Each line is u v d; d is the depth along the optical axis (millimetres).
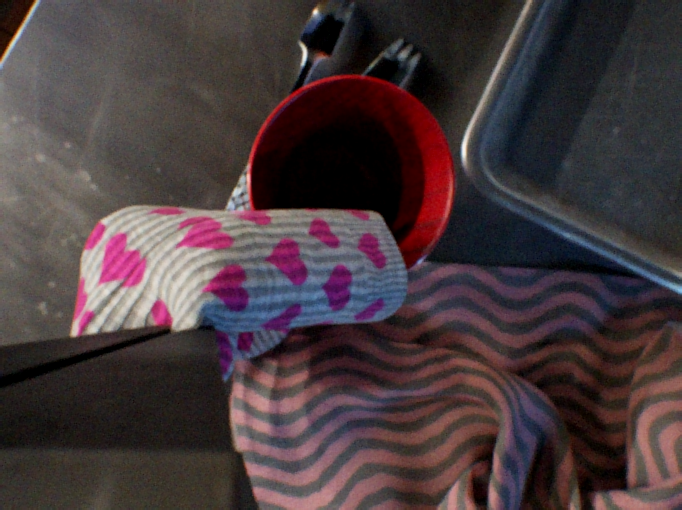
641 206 289
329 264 147
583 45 288
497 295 280
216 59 272
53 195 264
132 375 52
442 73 282
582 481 277
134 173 268
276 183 224
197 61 271
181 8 271
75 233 265
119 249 131
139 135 268
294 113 194
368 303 161
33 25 265
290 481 255
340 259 152
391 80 266
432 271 278
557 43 287
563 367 281
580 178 287
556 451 260
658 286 287
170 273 118
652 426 255
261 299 123
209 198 271
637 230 289
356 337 274
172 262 120
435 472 266
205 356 67
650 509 235
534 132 285
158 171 269
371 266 161
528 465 259
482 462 261
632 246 281
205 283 113
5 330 261
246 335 260
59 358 61
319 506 252
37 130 264
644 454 257
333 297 147
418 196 219
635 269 266
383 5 280
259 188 193
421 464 266
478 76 284
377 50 279
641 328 285
